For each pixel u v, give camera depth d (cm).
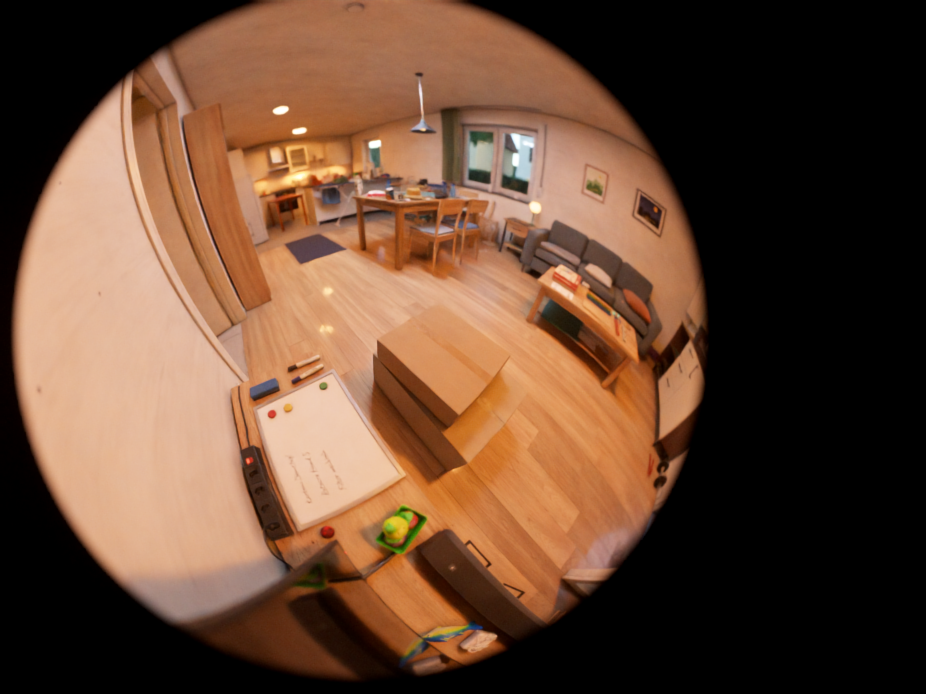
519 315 148.3
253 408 60.4
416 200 169.9
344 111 230.0
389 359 86.4
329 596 10.5
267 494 38.4
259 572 19.1
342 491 42.1
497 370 68.8
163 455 21.1
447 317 93.5
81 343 10.1
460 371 71.1
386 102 191.4
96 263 14.2
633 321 75.9
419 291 181.7
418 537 31.7
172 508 15.1
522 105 88.7
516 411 91.0
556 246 164.3
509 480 65.5
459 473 74.8
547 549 29.0
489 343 79.1
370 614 10.3
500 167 208.8
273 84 93.5
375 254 250.3
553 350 116.1
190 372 46.1
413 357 78.2
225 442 46.9
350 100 180.2
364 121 304.6
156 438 21.6
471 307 160.2
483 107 143.3
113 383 16.0
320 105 187.5
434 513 35.8
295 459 48.7
